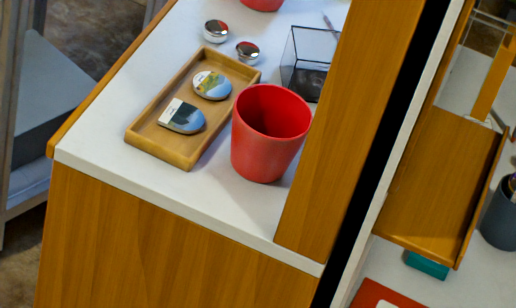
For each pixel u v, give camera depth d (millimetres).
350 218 1644
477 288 1874
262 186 1582
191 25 1805
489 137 1629
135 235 1597
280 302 1570
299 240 1491
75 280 1699
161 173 1559
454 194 1528
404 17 1247
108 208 1585
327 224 1458
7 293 2456
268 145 1518
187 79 1702
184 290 1626
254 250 1532
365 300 1798
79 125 1592
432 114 1638
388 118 1509
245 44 1765
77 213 1614
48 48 2655
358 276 1837
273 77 1756
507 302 1866
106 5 3235
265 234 1519
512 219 1901
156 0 2419
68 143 1562
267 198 1568
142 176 1547
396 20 1253
